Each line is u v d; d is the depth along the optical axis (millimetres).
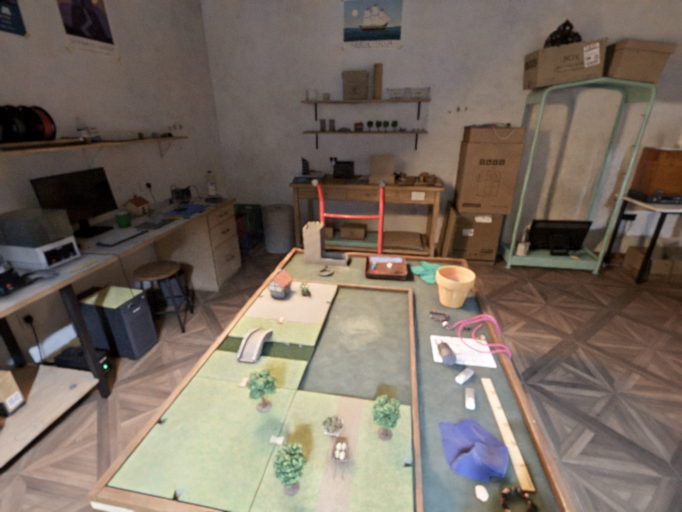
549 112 3164
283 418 785
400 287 1429
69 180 1981
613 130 3065
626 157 3191
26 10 1826
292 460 593
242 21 3342
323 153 3701
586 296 2820
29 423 1509
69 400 1632
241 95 3621
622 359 2087
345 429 756
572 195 3405
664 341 2250
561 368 2016
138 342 2087
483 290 2929
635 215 3364
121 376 1977
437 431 772
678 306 2662
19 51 1805
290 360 973
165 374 1990
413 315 1226
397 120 3433
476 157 3026
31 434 1457
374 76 3189
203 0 3333
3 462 1347
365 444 721
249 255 3715
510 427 781
